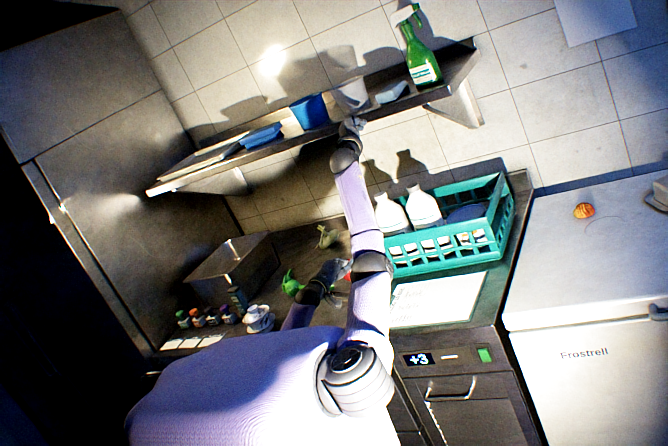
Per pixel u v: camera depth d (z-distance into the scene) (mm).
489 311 1420
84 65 2070
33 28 2541
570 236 1538
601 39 1630
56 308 2152
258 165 2405
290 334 1139
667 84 1611
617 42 1615
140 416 1026
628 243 1383
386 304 1140
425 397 1555
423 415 1647
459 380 1519
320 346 1022
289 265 2280
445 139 2007
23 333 2402
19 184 1842
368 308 1104
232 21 2109
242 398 931
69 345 2262
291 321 1594
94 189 2017
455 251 1645
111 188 2080
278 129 1872
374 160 2167
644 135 1715
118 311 2003
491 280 1543
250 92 2237
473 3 1734
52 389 2575
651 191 1532
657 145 1712
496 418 1548
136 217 2153
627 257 1335
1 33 2648
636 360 1272
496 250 1590
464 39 1803
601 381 1342
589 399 1384
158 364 2069
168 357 2015
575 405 1412
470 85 1872
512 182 1946
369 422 1078
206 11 2131
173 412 985
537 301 1350
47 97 1917
